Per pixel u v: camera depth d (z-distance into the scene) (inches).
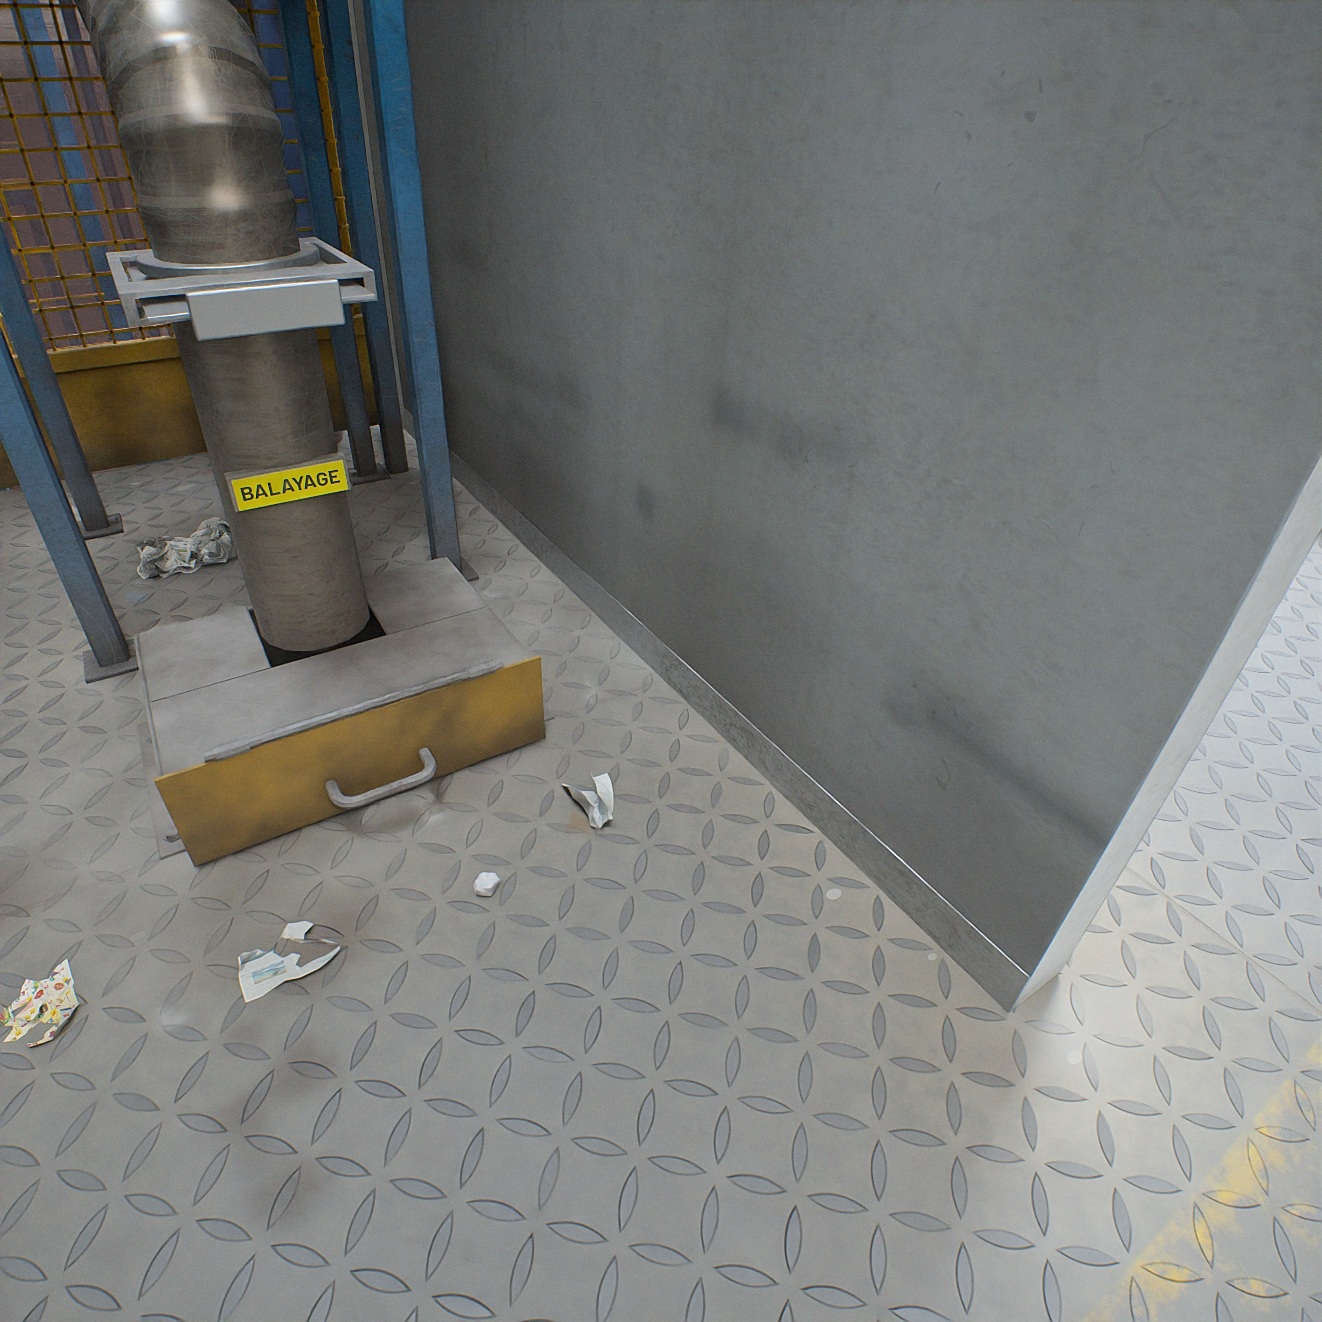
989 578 18.16
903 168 16.78
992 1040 20.98
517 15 27.75
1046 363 15.46
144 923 22.68
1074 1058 20.61
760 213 20.77
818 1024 21.21
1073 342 14.87
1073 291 14.56
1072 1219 17.43
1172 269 13.02
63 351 43.44
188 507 44.60
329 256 23.35
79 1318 15.02
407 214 29.53
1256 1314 15.86
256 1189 17.26
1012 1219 17.43
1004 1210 17.58
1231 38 11.25
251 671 26.65
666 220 24.19
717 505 26.40
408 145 28.30
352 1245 16.51
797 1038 20.87
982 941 21.71
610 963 22.48
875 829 24.36
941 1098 19.67
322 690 26.00
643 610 33.08
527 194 31.04
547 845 25.88
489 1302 15.82
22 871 23.88
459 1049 20.22
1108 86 12.92
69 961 21.52
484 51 30.54
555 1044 20.46
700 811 27.40
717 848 26.09
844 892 24.84
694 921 23.75
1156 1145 18.79
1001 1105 19.56
